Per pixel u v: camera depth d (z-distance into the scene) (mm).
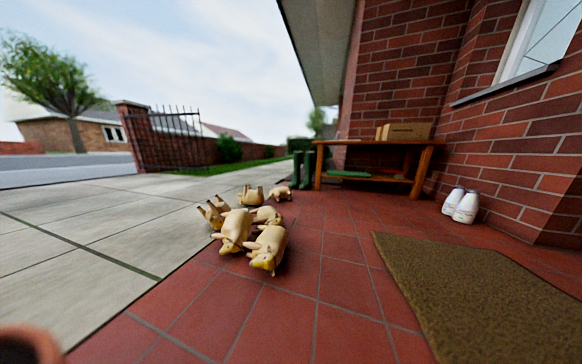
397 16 972
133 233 560
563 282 377
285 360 229
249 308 304
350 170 1345
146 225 620
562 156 480
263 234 441
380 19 1002
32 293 325
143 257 438
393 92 1091
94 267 398
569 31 615
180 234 558
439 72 985
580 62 461
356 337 259
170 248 479
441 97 1017
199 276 378
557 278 389
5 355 102
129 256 441
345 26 2079
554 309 302
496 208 651
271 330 267
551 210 493
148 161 1832
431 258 448
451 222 695
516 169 594
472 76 866
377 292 342
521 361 228
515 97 619
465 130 837
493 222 658
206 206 837
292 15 1927
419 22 949
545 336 260
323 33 2208
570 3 620
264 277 378
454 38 922
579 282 378
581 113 451
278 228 466
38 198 925
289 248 492
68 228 588
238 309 301
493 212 661
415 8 937
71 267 397
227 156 3027
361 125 1216
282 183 1466
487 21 792
